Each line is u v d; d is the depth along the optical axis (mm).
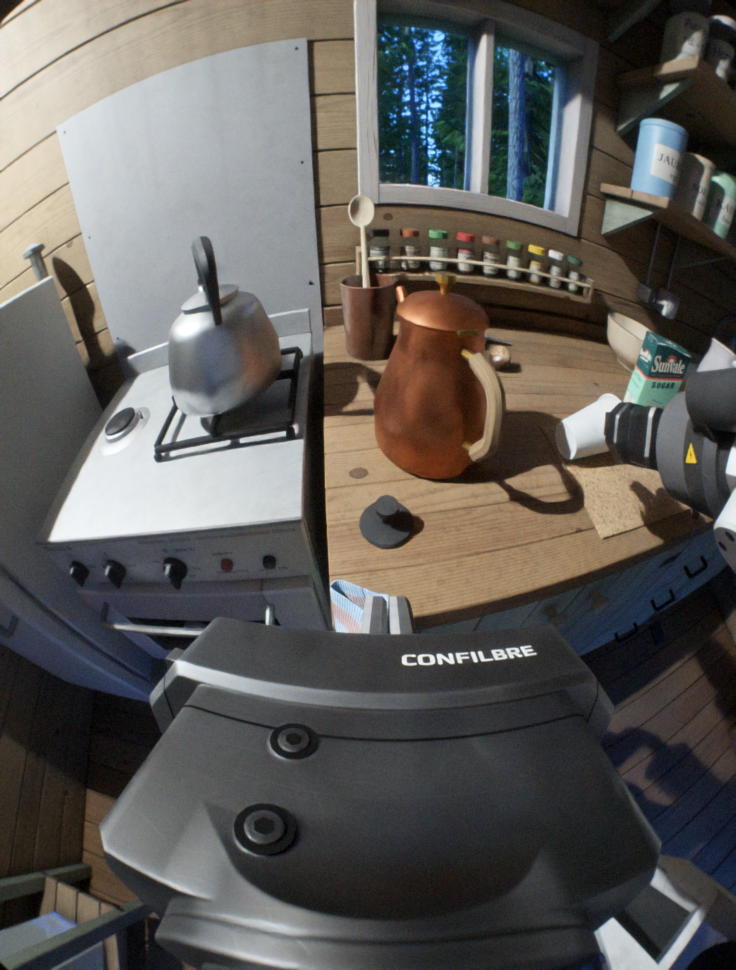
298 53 258
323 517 642
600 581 396
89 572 385
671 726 728
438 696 54
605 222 503
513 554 324
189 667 56
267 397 502
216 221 475
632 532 331
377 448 428
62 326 426
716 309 632
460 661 64
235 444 432
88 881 369
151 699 57
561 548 325
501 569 314
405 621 111
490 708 52
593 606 402
